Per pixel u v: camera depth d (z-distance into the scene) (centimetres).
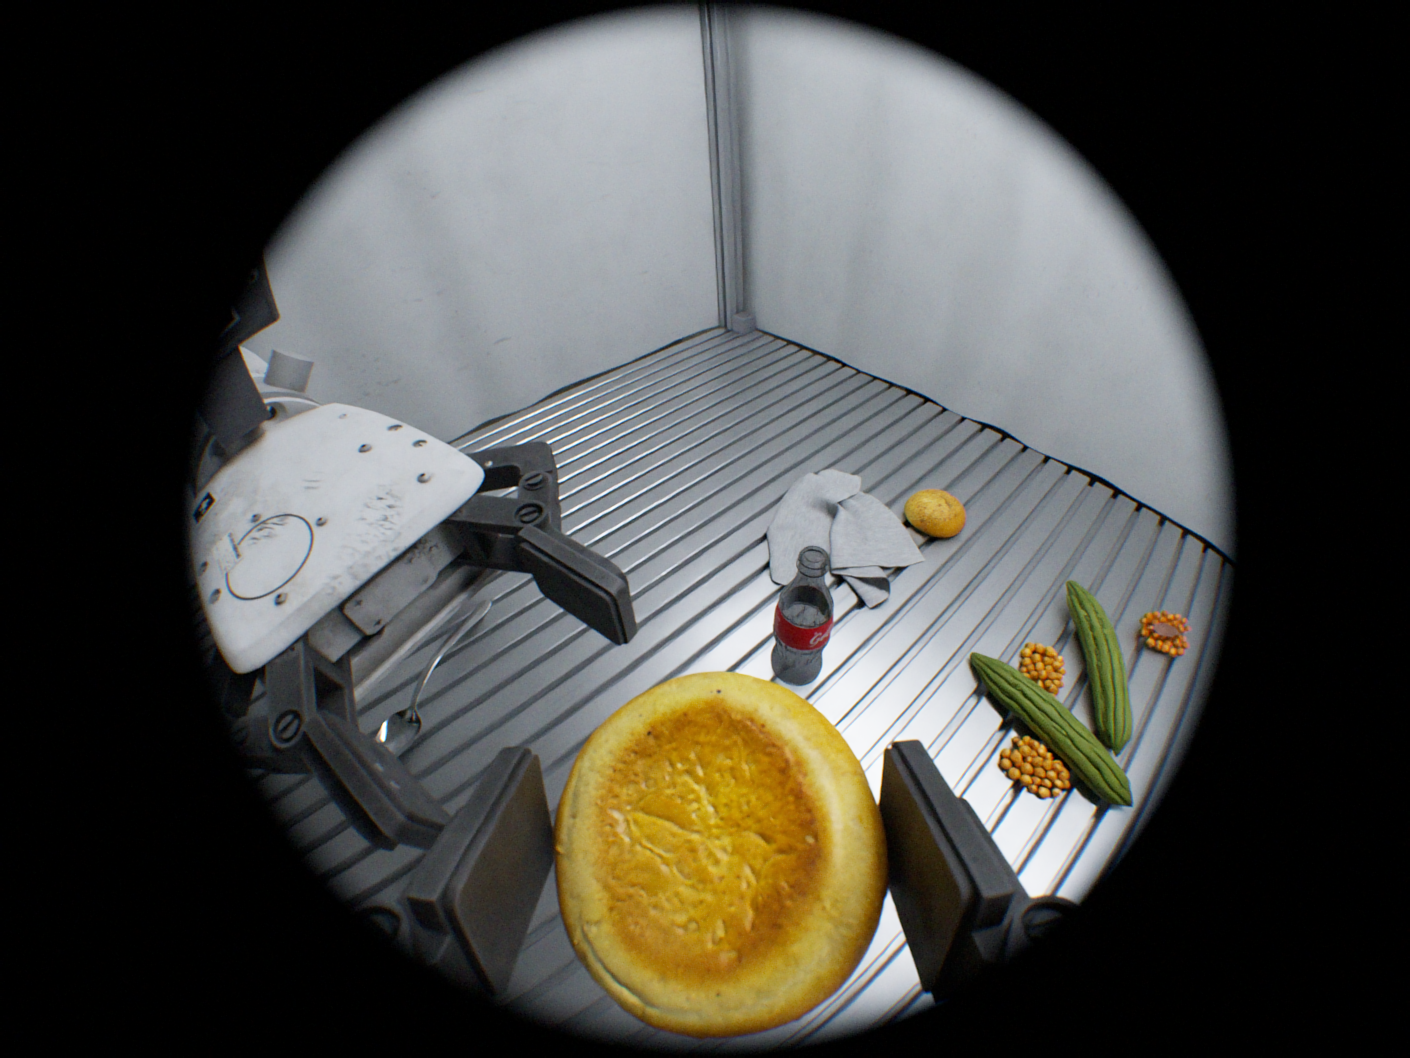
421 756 41.6
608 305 86.5
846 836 8.2
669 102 71.5
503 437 79.4
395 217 57.4
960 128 52.1
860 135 63.6
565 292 80.0
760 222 86.7
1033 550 54.2
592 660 49.5
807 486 61.9
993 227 56.5
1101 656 40.5
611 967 7.2
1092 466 62.8
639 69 65.3
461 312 70.5
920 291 70.2
